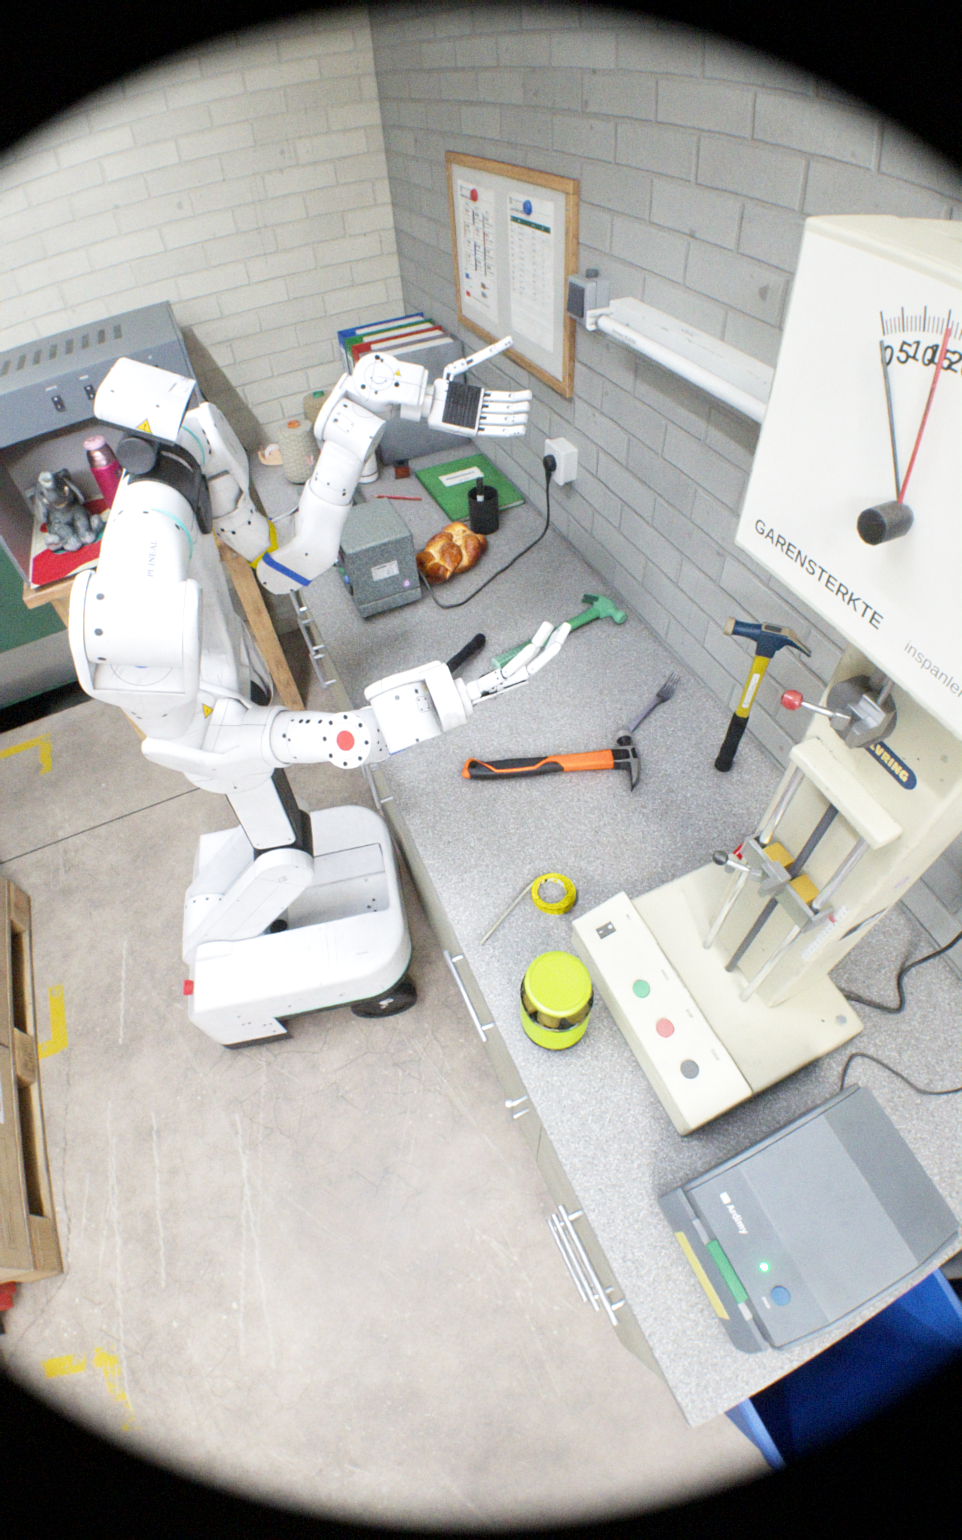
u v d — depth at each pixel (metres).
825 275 0.342
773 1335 0.620
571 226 1.156
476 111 1.286
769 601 1.102
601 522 1.525
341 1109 1.738
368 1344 1.400
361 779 2.418
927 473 0.338
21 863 2.285
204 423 0.972
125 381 0.728
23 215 1.535
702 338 0.977
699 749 1.272
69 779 2.512
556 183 1.135
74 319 1.797
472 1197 1.590
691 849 1.141
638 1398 1.295
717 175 0.829
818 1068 0.907
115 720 2.691
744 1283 0.655
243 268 1.893
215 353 2.041
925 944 1.003
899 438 0.345
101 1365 1.359
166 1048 1.861
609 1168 0.853
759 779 1.220
